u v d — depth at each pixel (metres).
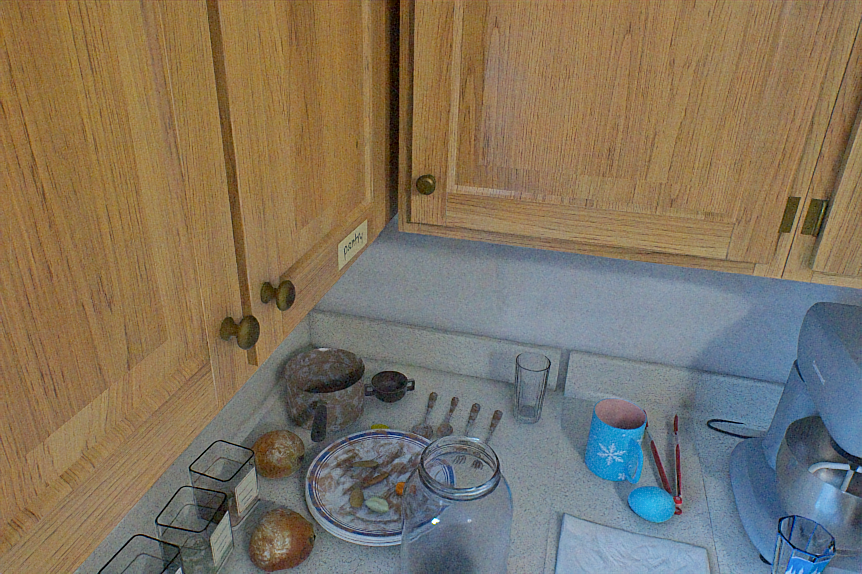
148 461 0.476
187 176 0.474
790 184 0.837
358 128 0.812
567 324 1.372
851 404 0.892
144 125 0.428
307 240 0.718
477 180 0.954
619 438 1.132
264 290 0.613
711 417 1.346
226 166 0.541
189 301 0.510
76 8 0.355
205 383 0.539
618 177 0.892
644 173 0.880
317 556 1.009
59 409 0.384
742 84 0.806
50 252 0.361
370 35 0.806
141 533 0.990
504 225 0.966
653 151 0.865
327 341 1.537
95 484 0.423
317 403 1.216
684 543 1.046
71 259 0.377
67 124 0.360
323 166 0.720
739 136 0.834
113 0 0.383
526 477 1.180
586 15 0.816
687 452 1.254
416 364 1.497
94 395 0.412
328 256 0.770
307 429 1.282
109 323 0.416
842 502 0.909
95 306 0.401
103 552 0.909
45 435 0.376
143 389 0.469
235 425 1.239
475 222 0.976
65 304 0.377
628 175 0.887
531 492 1.146
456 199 0.968
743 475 1.152
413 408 1.357
